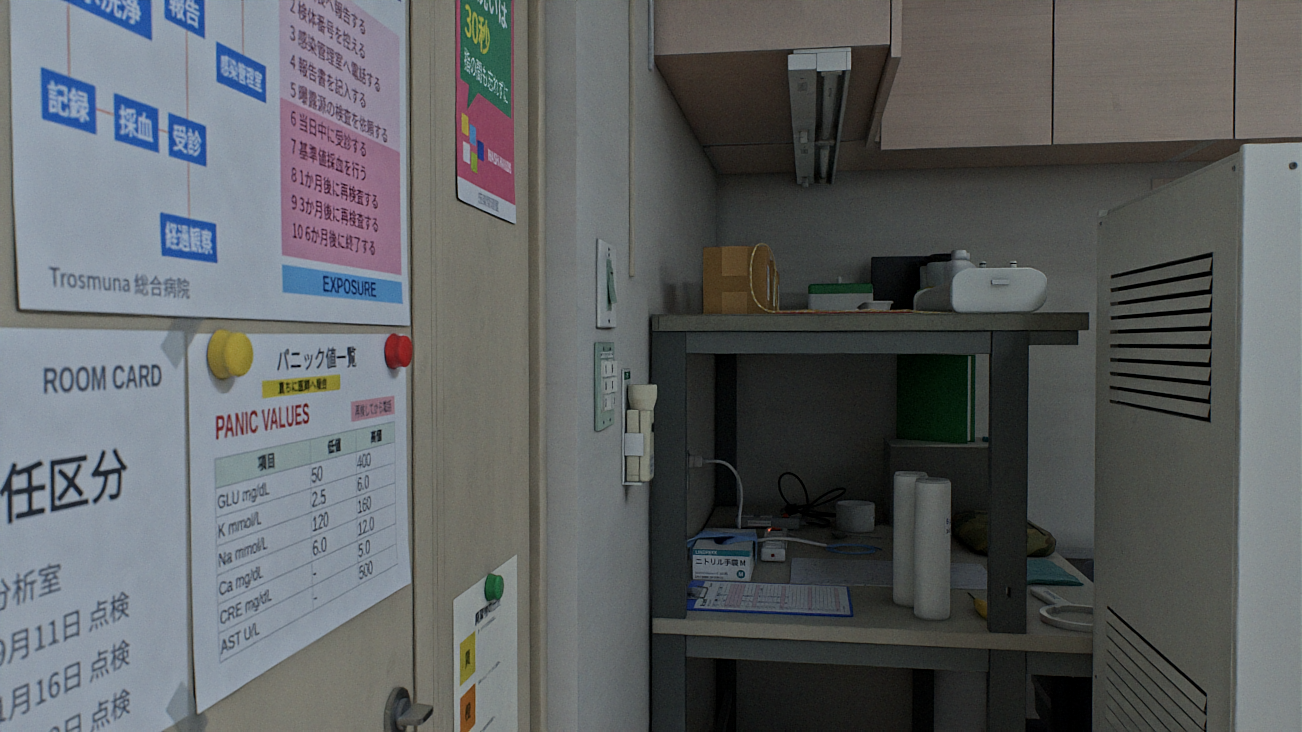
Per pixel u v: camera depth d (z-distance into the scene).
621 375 1.534
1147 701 1.379
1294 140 2.556
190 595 0.549
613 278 1.415
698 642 1.787
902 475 1.868
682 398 1.777
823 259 3.027
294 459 0.658
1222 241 1.139
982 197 2.949
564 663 1.252
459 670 0.970
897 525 1.876
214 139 0.569
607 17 1.419
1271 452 1.088
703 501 2.727
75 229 0.460
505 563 1.117
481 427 1.035
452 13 0.947
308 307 0.674
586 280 1.292
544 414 1.235
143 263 0.506
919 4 2.540
